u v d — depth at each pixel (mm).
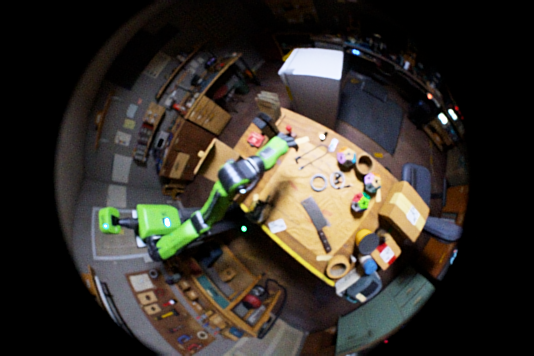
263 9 587
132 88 688
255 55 1724
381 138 938
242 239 1557
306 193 503
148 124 1288
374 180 323
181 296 737
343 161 402
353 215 395
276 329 757
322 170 486
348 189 423
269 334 636
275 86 1715
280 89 1660
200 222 391
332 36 588
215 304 612
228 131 1982
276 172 578
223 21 712
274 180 576
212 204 323
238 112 1964
